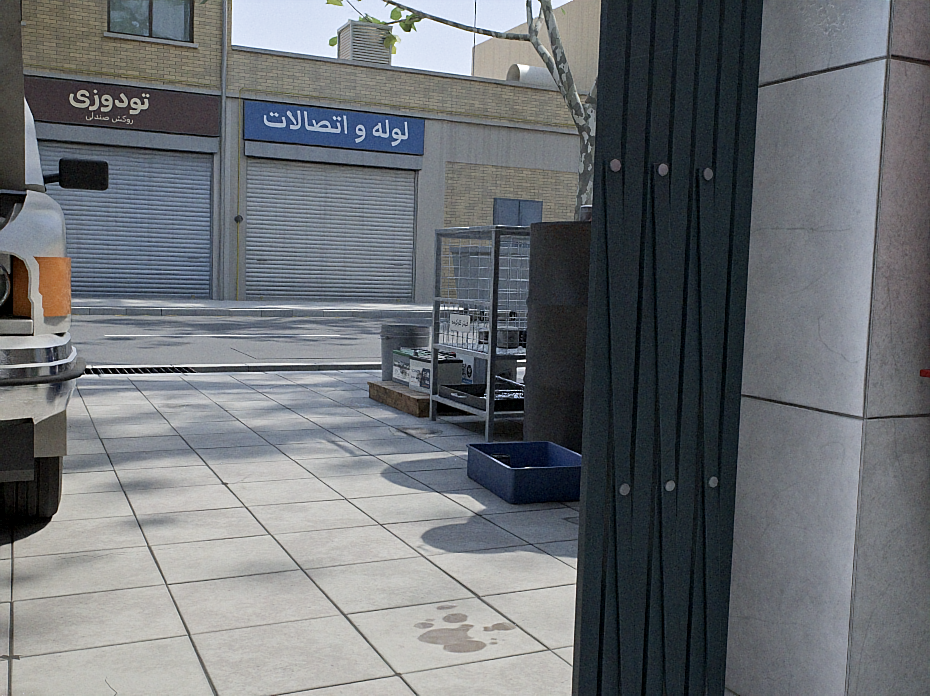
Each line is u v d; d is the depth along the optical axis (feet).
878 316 2.504
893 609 2.627
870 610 2.588
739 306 2.904
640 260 2.755
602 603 2.798
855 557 2.551
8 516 7.799
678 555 2.886
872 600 2.588
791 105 2.748
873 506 2.558
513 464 10.591
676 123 2.745
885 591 2.607
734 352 2.912
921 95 2.503
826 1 2.628
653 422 2.802
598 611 2.775
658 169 2.701
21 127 8.070
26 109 9.775
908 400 2.581
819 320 2.656
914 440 2.605
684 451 2.861
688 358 2.837
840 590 2.594
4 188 8.516
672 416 2.807
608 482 2.766
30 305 6.145
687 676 2.954
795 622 2.745
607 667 2.807
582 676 2.770
